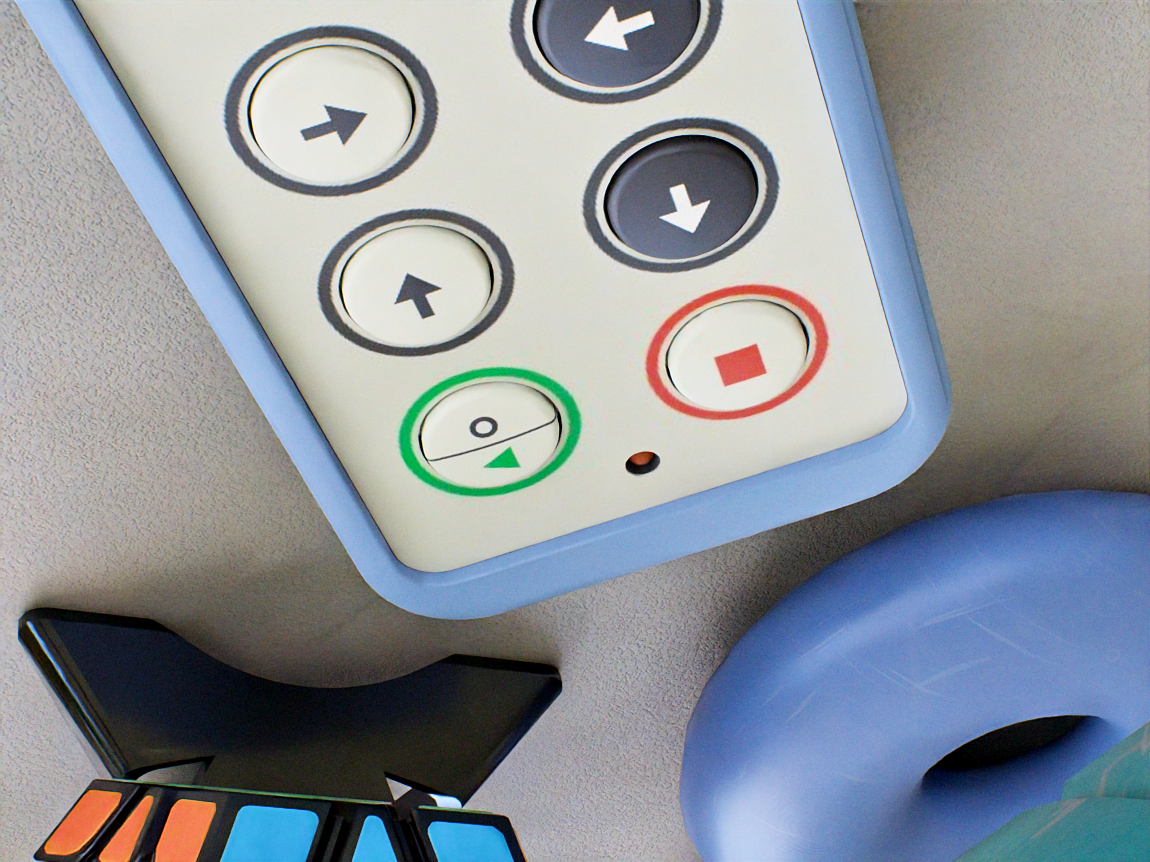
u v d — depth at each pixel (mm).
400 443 209
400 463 211
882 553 262
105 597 260
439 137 184
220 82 177
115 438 242
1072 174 237
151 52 174
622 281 198
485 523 218
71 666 257
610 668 285
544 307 199
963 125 230
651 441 214
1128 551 257
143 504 250
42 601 259
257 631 269
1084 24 223
